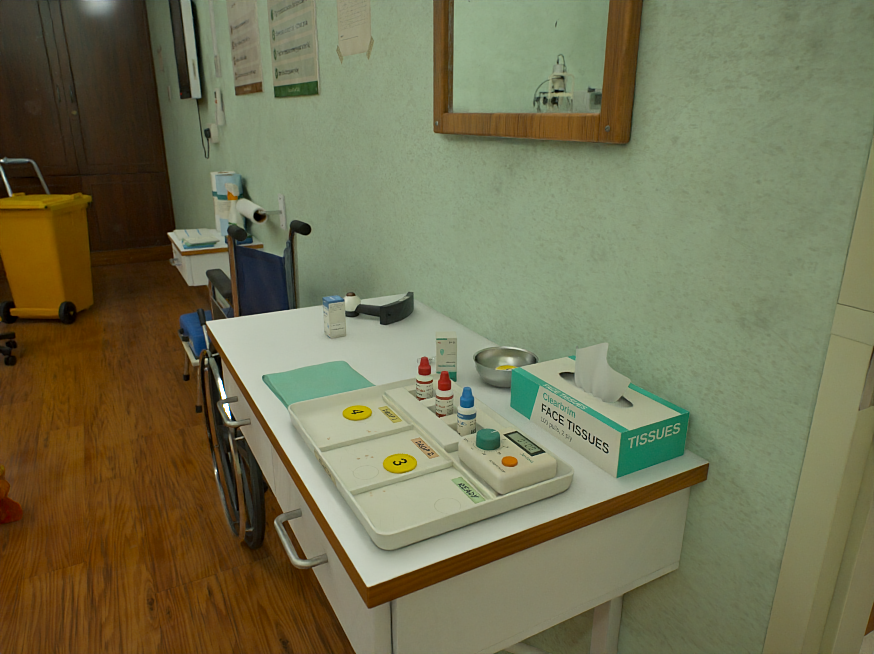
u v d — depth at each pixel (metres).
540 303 0.953
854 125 0.529
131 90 4.805
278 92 1.985
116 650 1.448
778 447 0.637
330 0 1.505
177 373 2.986
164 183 5.096
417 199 1.261
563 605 0.692
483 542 0.578
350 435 0.761
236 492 1.846
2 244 3.543
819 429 0.593
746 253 0.636
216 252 2.429
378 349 1.050
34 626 1.515
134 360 3.141
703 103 0.653
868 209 0.526
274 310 1.525
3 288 4.415
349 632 0.661
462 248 1.134
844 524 0.611
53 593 1.619
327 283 1.860
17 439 2.380
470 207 1.088
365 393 0.844
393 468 0.685
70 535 1.841
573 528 0.631
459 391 0.849
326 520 0.611
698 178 0.672
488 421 0.771
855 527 0.614
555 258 0.905
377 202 1.441
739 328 0.656
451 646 0.624
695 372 0.715
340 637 1.486
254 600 1.598
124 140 4.876
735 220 0.641
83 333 3.522
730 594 0.719
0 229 3.514
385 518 0.606
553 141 0.870
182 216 4.721
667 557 0.764
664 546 0.754
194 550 1.780
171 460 2.239
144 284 4.528
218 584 1.652
